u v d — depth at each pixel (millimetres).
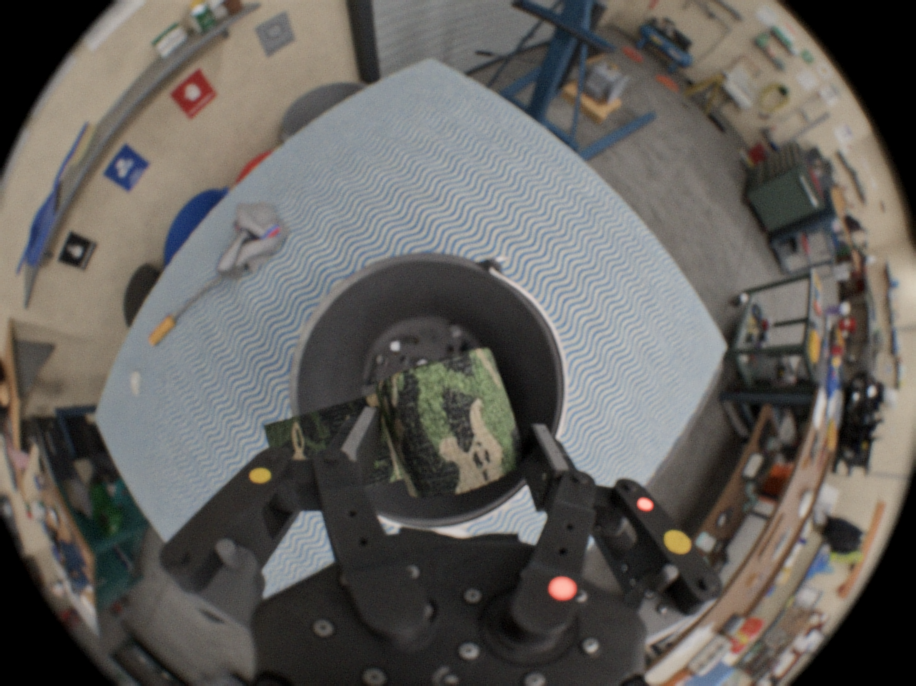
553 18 609
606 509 82
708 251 1688
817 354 783
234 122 837
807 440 676
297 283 563
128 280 844
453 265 322
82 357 693
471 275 336
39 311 331
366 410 125
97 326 747
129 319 795
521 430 388
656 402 602
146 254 880
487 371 123
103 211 511
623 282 617
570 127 1665
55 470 311
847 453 792
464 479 106
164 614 1052
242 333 545
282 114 1024
